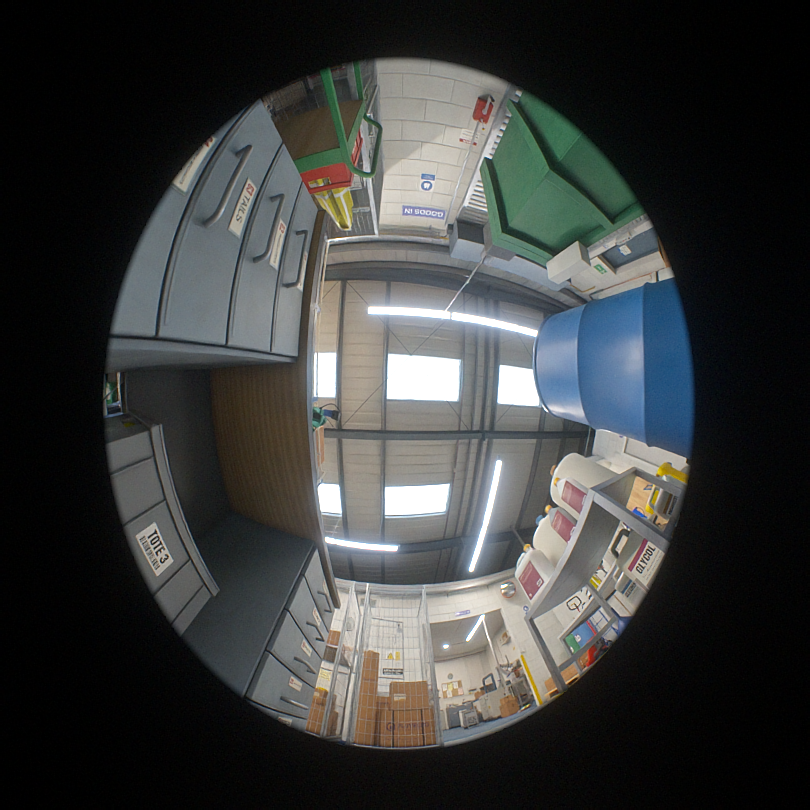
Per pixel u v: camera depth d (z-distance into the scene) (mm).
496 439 4662
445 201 1671
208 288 141
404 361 4053
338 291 3911
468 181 1282
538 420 4461
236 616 186
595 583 1201
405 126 726
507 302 4031
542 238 730
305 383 478
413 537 4950
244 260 196
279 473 513
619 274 1308
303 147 279
